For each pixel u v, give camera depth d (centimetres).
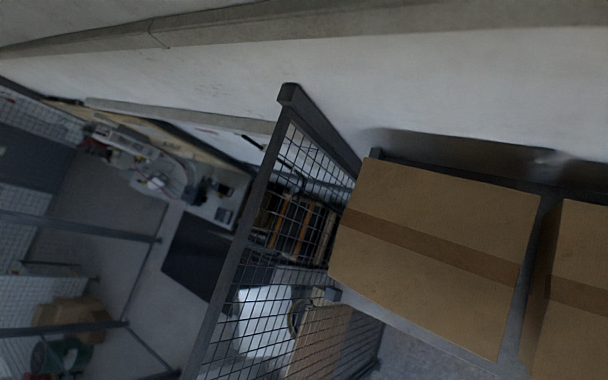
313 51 60.9
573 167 68.5
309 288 229.5
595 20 30.2
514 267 58.5
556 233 61.5
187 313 352.1
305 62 66.1
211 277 350.5
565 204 60.7
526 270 76.0
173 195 304.4
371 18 41.5
